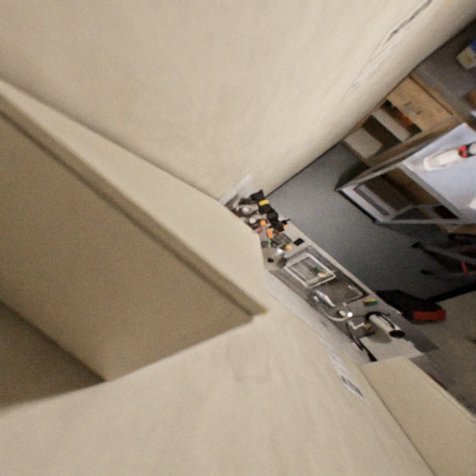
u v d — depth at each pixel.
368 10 0.294
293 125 0.552
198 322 0.126
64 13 0.117
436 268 1.867
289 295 1.173
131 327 0.147
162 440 0.183
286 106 0.415
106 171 0.115
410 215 1.761
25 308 0.179
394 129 1.220
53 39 0.123
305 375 0.484
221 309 0.117
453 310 1.728
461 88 0.828
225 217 0.411
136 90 0.185
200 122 0.286
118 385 0.196
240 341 0.411
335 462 0.312
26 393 0.150
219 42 0.193
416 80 0.904
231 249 0.178
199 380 0.264
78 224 0.121
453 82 0.827
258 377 0.354
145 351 0.154
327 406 0.435
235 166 0.561
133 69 0.167
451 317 1.686
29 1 0.106
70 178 0.110
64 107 0.161
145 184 0.157
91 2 0.119
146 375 0.222
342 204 1.872
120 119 0.202
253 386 0.326
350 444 0.378
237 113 0.325
